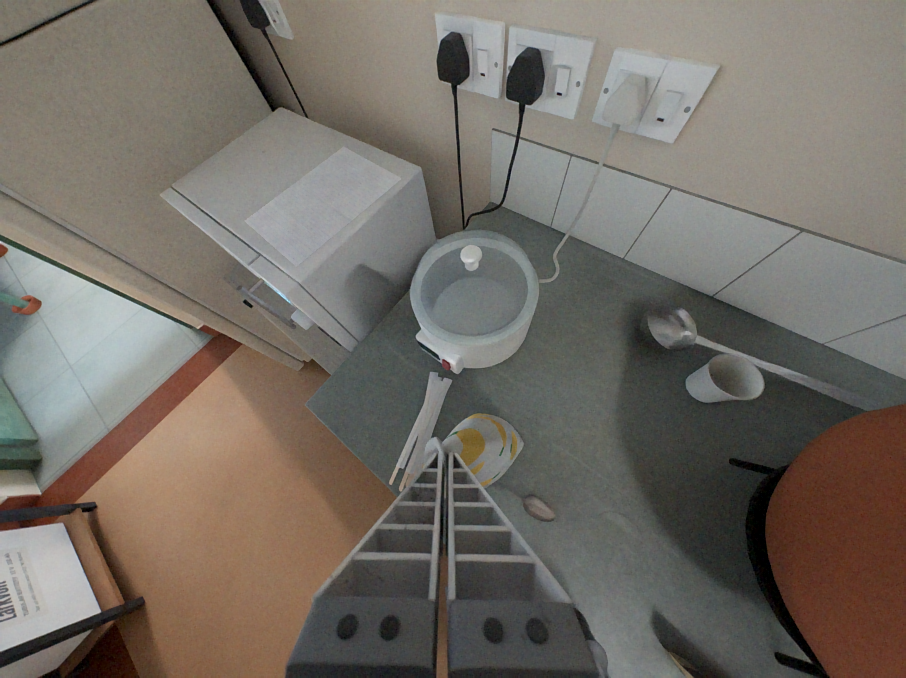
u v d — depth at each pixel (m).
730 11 0.263
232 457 1.339
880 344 0.381
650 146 0.377
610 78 0.342
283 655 1.024
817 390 0.383
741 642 0.314
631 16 0.302
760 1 0.250
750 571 0.336
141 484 1.340
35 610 0.968
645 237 0.469
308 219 0.515
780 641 0.311
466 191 0.660
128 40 0.554
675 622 0.326
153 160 0.663
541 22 0.350
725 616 0.323
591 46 0.331
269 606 1.088
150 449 1.406
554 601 0.072
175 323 1.714
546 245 0.562
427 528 0.091
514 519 0.385
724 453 0.386
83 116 0.559
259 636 1.054
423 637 0.061
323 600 0.068
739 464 0.366
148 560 1.205
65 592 1.054
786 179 0.322
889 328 0.362
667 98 0.319
